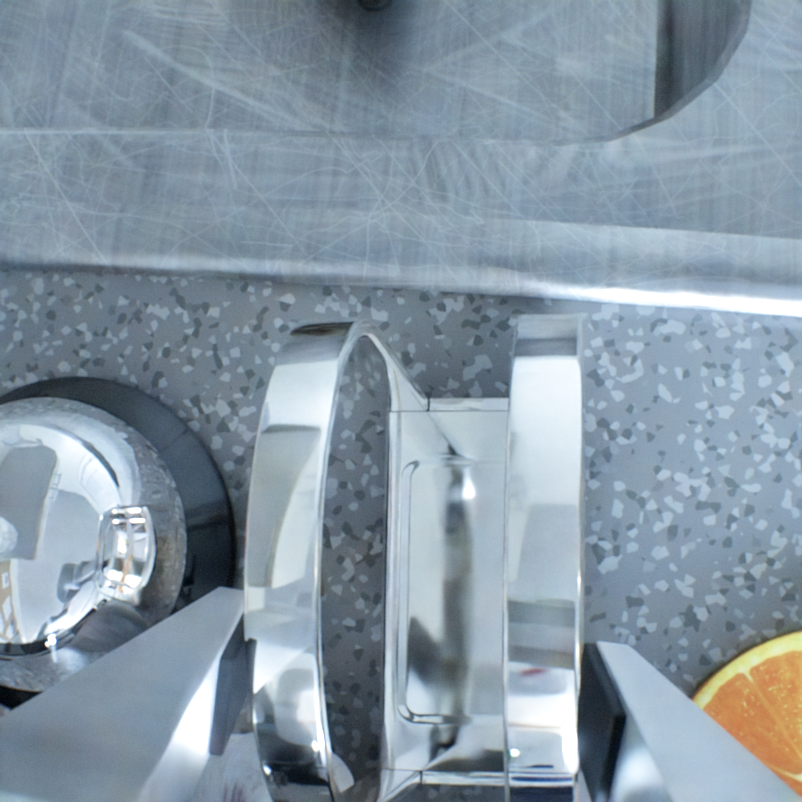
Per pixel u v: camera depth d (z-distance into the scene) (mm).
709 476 285
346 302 305
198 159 315
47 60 522
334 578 294
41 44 524
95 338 313
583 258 294
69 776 116
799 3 299
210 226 309
